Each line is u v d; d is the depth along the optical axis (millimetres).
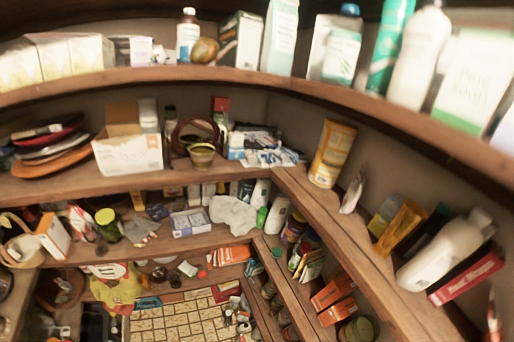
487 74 79
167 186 527
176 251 731
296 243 714
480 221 130
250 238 835
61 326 647
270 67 426
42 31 387
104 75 300
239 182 1004
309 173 572
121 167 493
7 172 461
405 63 170
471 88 99
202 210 916
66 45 243
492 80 76
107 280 858
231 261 1076
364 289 276
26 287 442
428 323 177
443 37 111
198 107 846
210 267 1061
